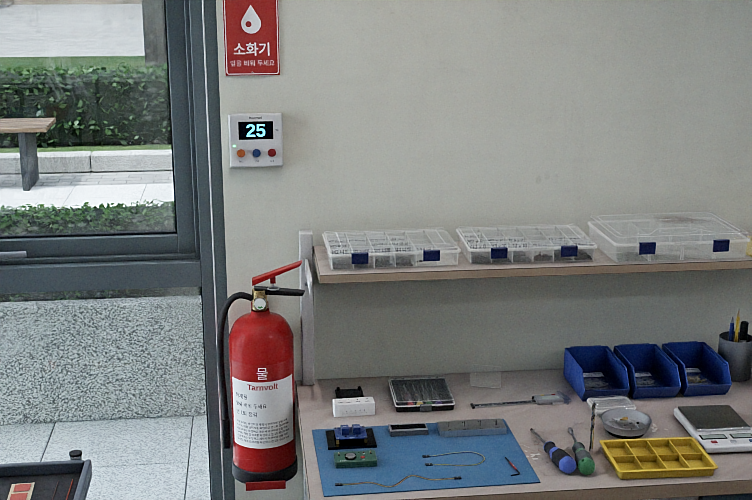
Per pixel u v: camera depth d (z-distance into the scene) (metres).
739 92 2.537
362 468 2.168
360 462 2.169
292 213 2.494
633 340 2.681
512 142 2.507
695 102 2.531
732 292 2.676
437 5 2.402
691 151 2.563
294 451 2.526
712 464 2.149
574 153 2.532
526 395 2.518
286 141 2.447
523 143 2.511
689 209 2.603
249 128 2.410
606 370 2.621
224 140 2.430
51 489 1.969
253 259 2.514
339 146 2.464
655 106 2.523
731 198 2.607
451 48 2.432
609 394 2.476
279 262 2.523
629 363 2.509
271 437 2.459
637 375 2.600
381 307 2.582
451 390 2.545
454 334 2.622
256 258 2.514
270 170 2.461
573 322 2.649
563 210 2.567
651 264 2.381
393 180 2.500
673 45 2.488
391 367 2.627
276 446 2.470
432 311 2.600
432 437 2.301
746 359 2.581
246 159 2.430
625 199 2.577
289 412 2.476
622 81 2.497
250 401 2.433
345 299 2.566
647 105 2.520
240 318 2.447
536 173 2.535
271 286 2.412
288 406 2.469
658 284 2.647
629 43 2.475
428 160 2.496
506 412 2.429
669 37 2.482
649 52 2.486
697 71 2.511
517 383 2.585
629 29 2.466
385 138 2.471
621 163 2.552
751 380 2.603
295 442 2.532
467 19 2.418
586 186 2.557
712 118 2.547
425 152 2.491
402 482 2.113
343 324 2.583
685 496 2.123
